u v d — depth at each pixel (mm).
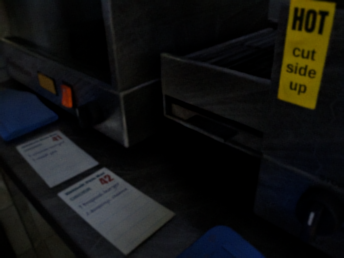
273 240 302
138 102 400
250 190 368
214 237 282
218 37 475
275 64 228
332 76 202
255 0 515
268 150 264
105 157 435
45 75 517
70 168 410
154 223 323
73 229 320
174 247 298
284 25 212
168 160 425
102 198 359
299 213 245
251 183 379
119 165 418
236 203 349
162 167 412
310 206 223
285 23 211
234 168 406
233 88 307
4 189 847
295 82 222
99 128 448
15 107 549
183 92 362
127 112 392
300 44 209
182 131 492
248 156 429
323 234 235
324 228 232
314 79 211
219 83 318
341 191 230
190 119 359
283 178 264
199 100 348
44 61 504
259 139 318
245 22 515
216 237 282
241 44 436
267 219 297
